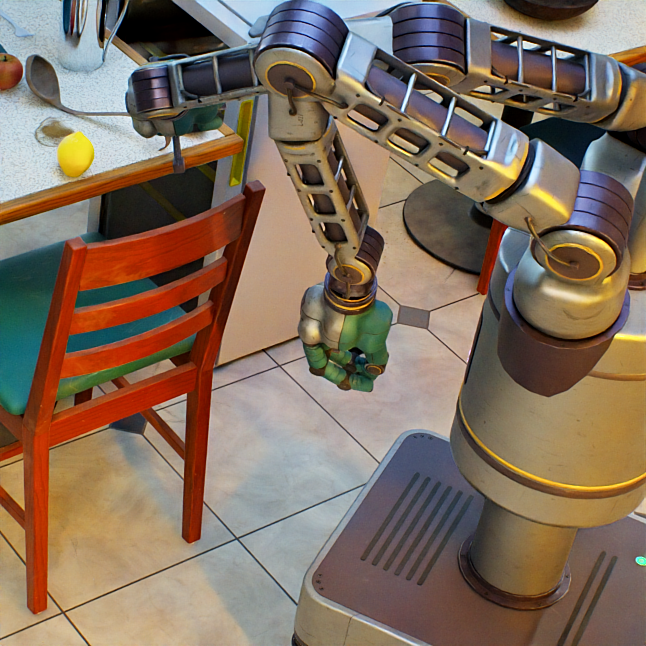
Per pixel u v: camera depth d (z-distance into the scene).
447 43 2.437
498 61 2.520
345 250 2.609
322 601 2.995
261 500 3.576
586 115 2.642
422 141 2.359
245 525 3.512
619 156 2.756
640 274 2.677
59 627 3.228
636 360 2.612
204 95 2.625
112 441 3.651
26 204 2.992
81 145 3.030
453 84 2.500
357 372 2.946
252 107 3.459
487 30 2.500
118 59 3.426
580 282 2.473
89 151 3.041
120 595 3.313
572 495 2.776
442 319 4.161
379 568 3.077
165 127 2.817
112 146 3.175
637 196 2.616
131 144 3.189
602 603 3.090
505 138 2.376
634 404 2.671
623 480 2.785
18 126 3.181
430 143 2.339
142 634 3.245
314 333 2.794
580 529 3.235
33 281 3.253
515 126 4.265
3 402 3.010
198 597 3.339
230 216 2.909
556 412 2.687
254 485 3.609
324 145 2.437
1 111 3.213
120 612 3.279
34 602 3.218
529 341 2.586
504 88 2.529
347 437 3.772
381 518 3.179
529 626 3.020
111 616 3.268
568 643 3.002
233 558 3.434
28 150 3.123
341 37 2.306
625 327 2.594
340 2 3.528
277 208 3.689
